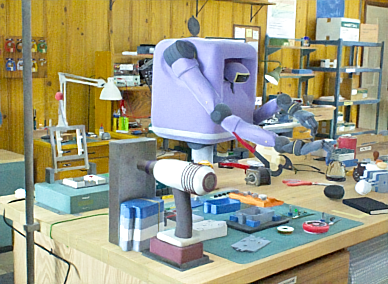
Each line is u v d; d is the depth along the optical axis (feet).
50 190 5.604
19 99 13.935
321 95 22.457
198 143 8.944
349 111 23.682
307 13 21.199
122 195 4.676
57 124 14.726
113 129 14.452
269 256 4.443
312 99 20.623
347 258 5.350
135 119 14.605
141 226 4.413
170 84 8.531
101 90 14.473
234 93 8.800
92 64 15.204
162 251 4.285
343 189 6.211
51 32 14.280
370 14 24.111
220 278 4.015
